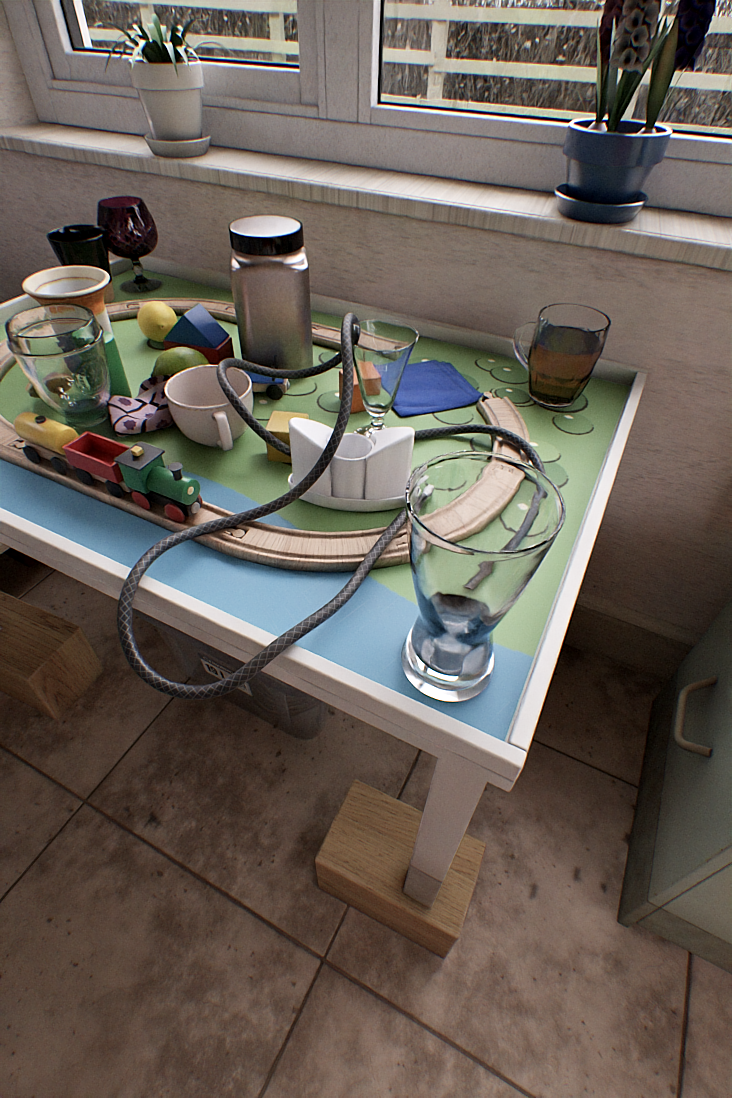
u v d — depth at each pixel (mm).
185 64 824
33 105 1090
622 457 857
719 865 596
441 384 728
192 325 696
